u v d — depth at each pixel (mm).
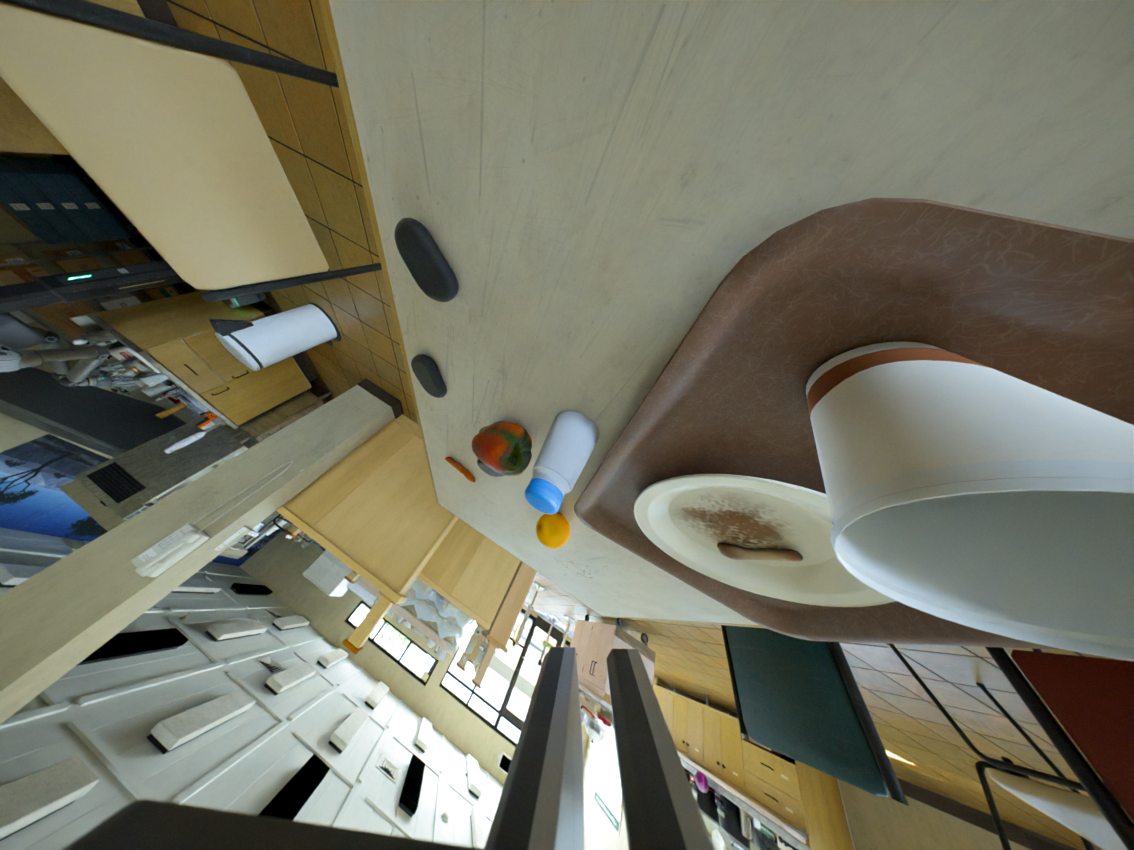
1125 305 93
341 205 1233
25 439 2968
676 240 155
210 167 407
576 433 269
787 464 209
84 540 3828
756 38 104
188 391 2129
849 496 100
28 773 1688
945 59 90
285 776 2746
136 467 2267
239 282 490
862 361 133
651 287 177
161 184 381
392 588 1730
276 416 2810
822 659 557
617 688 51
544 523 449
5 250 2378
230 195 435
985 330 121
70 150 324
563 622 6376
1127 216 92
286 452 1856
